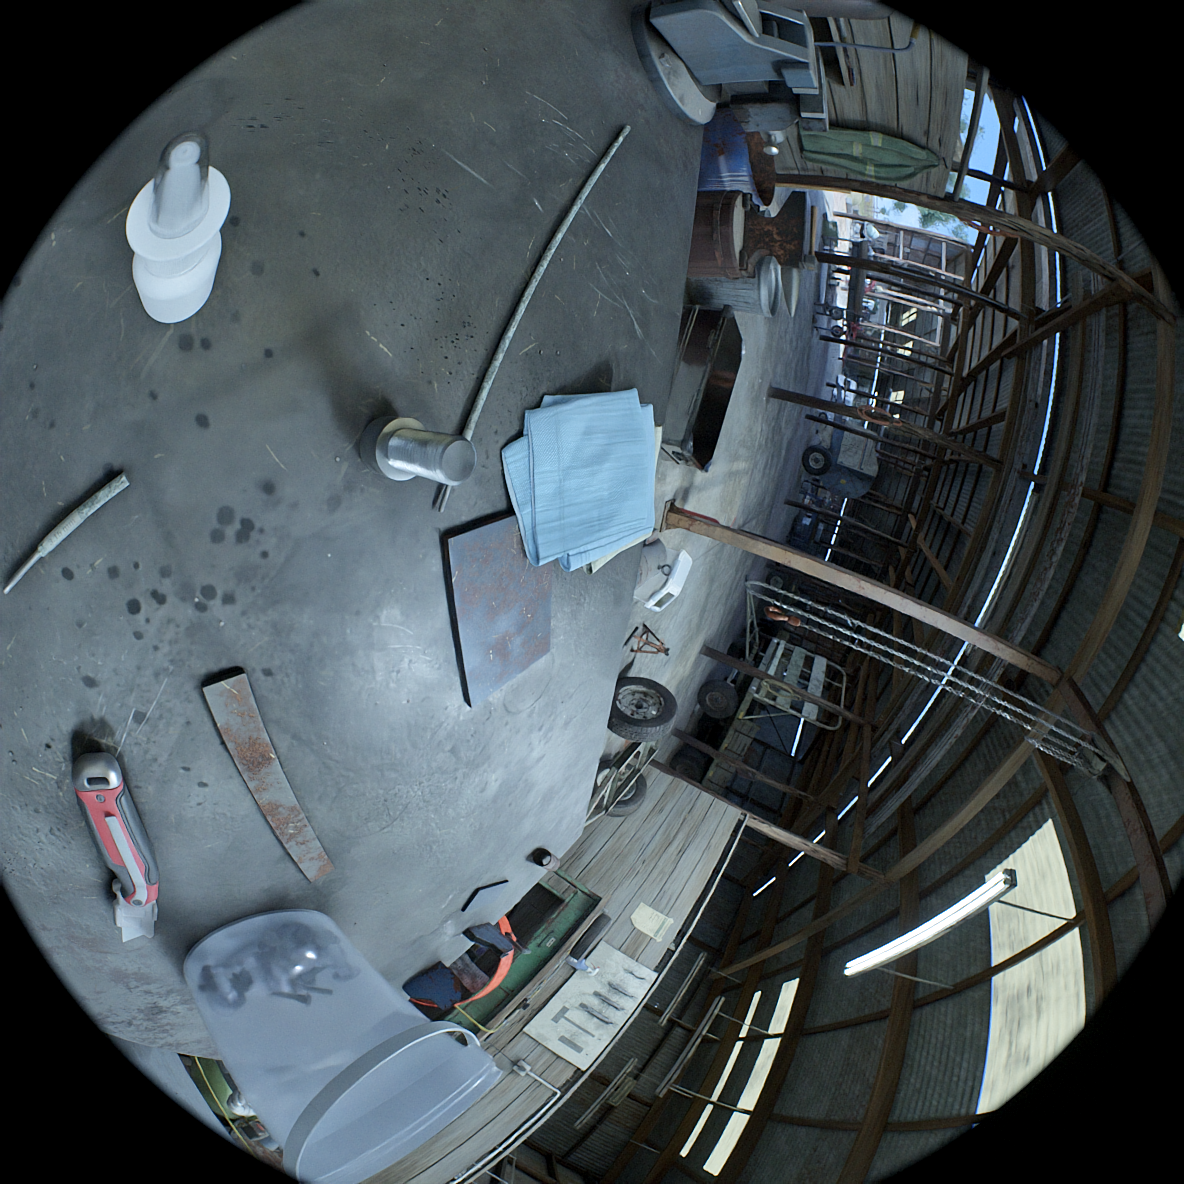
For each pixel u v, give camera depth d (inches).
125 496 2.91
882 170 32.55
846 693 339.29
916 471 362.47
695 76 5.31
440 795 12.23
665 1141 64.48
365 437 6.07
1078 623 56.85
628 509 12.54
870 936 93.89
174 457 3.46
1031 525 68.62
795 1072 61.49
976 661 86.11
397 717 9.47
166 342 2.59
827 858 108.37
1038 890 34.44
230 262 2.75
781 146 41.50
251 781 5.83
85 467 2.15
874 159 30.92
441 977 16.30
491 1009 50.31
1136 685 27.96
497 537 10.06
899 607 71.33
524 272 7.28
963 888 63.79
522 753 16.23
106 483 2.55
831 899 143.65
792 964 129.77
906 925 72.57
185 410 3.34
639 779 127.92
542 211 6.62
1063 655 61.50
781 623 413.84
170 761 4.23
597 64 4.23
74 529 2.21
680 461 75.84
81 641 2.55
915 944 43.79
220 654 5.04
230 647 5.20
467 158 4.52
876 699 248.08
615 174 7.41
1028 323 60.67
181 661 4.35
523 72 3.53
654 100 6.30
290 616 6.18
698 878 103.50
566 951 64.89
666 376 14.47
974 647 90.66
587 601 16.01
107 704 3.03
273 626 5.91
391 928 12.05
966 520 174.21
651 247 10.25
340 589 7.00
